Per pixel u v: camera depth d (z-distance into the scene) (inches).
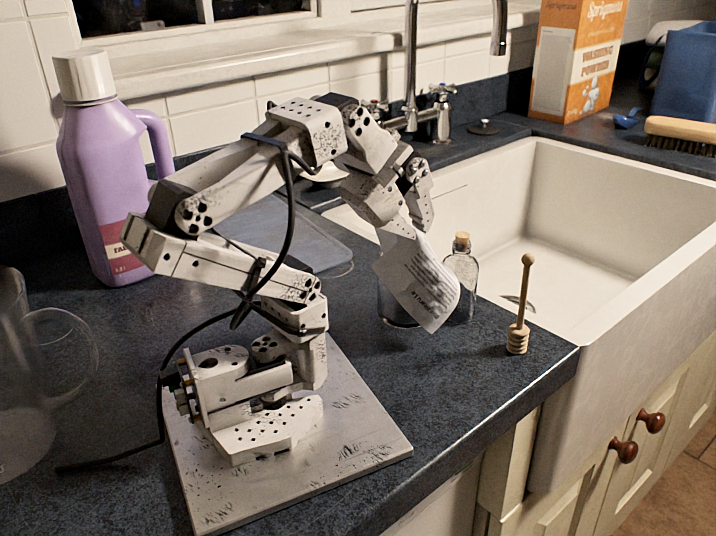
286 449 17.97
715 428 64.87
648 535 53.64
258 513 16.09
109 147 24.61
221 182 13.80
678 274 28.19
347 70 39.39
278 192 37.56
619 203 42.95
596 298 41.86
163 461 18.20
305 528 15.97
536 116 50.24
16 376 22.05
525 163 46.93
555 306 41.14
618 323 24.95
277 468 17.34
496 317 24.49
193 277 14.00
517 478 27.03
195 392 16.85
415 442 18.58
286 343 17.88
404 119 41.59
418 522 24.99
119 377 21.84
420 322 22.01
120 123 24.84
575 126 48.12
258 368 17.60
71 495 17.14
